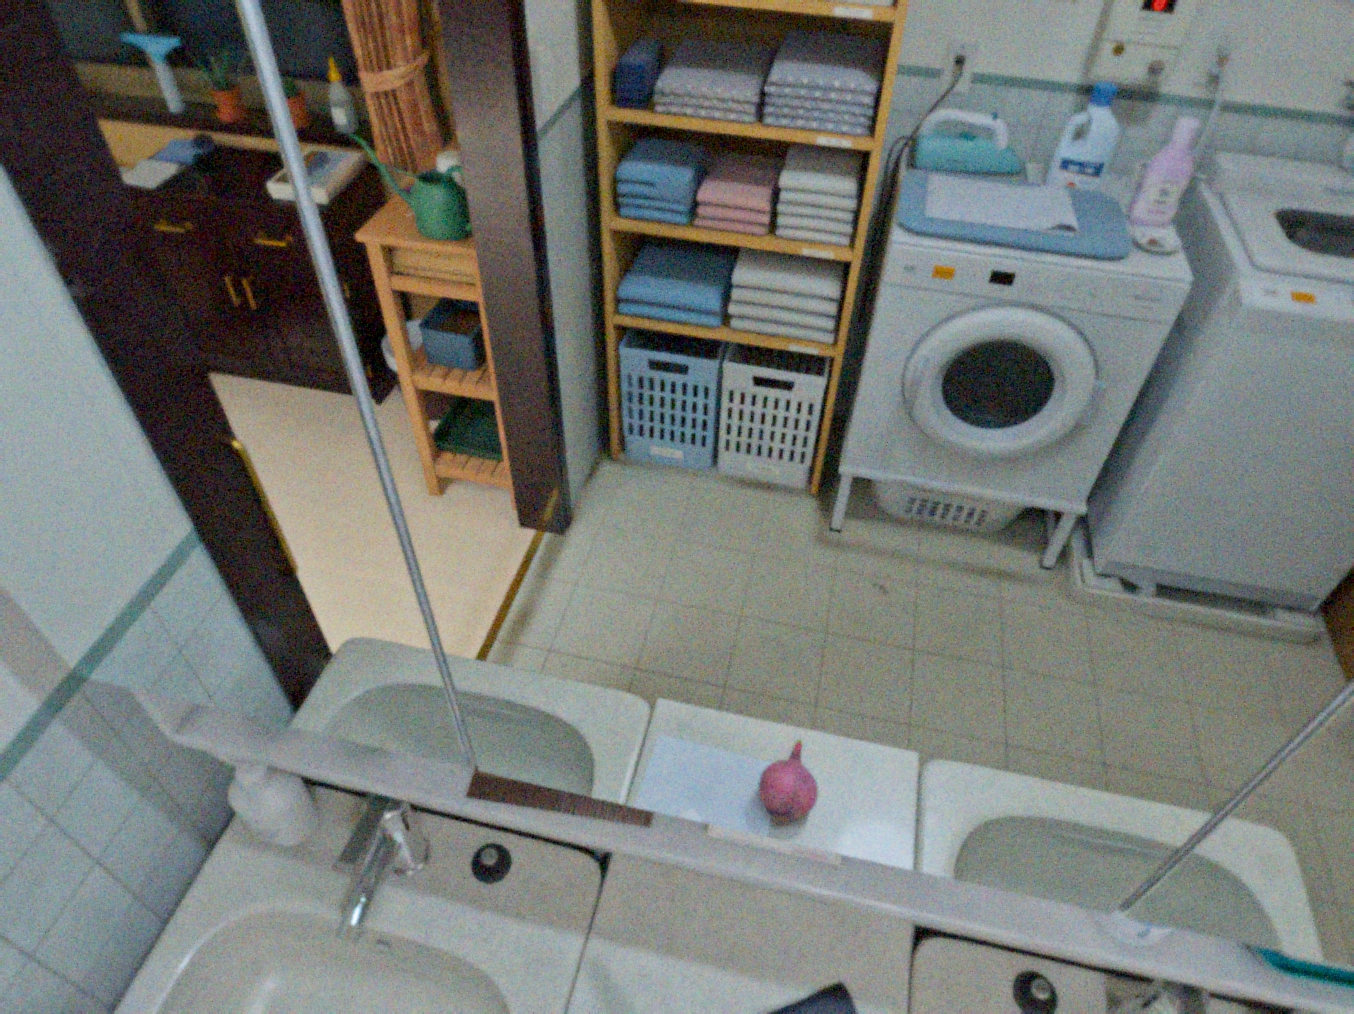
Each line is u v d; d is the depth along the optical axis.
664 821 0.792
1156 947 0.723
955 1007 0.931
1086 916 0.740
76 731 0.861
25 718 0.798
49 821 0.846
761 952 0.967
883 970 0.956
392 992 1.046
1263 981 0.705
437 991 1.038
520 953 0.960
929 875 0.762
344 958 1.050
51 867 0.858
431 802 0.805
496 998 0.973
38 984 0.865
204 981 0.975
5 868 0.803
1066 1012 0.929
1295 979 0.698
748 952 0.966
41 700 0.812
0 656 0.760
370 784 0.811
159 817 1.006
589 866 1.030
